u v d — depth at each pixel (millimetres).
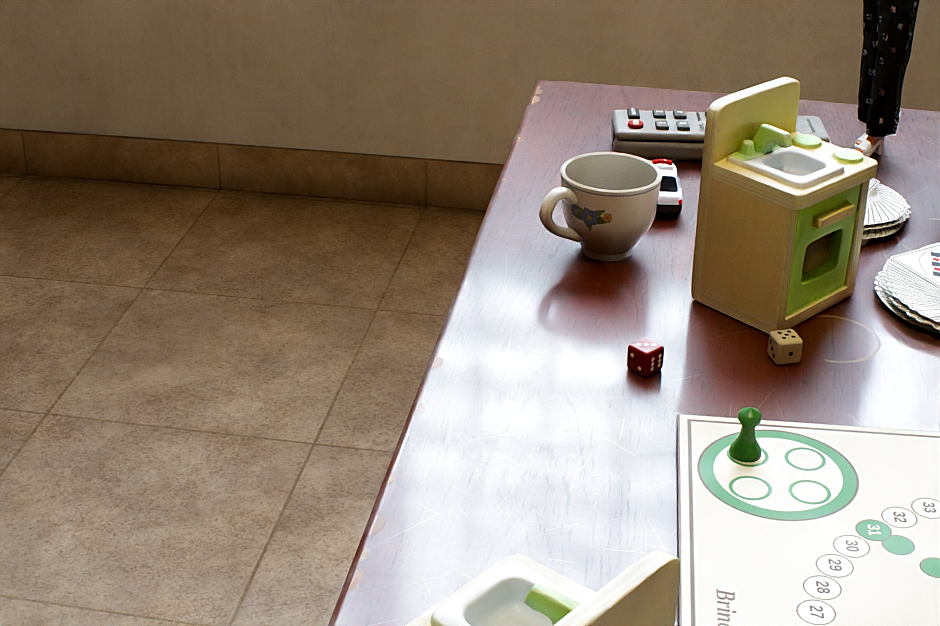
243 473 1532
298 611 1342
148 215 2081
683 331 900
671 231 1024
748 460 768
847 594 674
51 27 2094
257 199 2133
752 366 865
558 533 722
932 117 1231
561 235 965
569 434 799
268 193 2152
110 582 1372
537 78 2013
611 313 919
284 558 1410
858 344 890
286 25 2036
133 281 1904
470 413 816
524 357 870
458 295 938
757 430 795
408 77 2042
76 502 1481
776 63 1947
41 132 2167
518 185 1089
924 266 945
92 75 2119
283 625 1325
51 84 2136
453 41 2007
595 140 1169
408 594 680
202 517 1464
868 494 744
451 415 814
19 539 1425
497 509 739
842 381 851
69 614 1330
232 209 2102
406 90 2052
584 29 1969
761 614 662
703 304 931
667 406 825
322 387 1684
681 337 894
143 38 2079
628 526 728
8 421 1609
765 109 903
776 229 866
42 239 2010
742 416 761
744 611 663
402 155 2099
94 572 1384
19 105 2161
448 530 723
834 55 1929
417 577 691
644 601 489
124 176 2178
